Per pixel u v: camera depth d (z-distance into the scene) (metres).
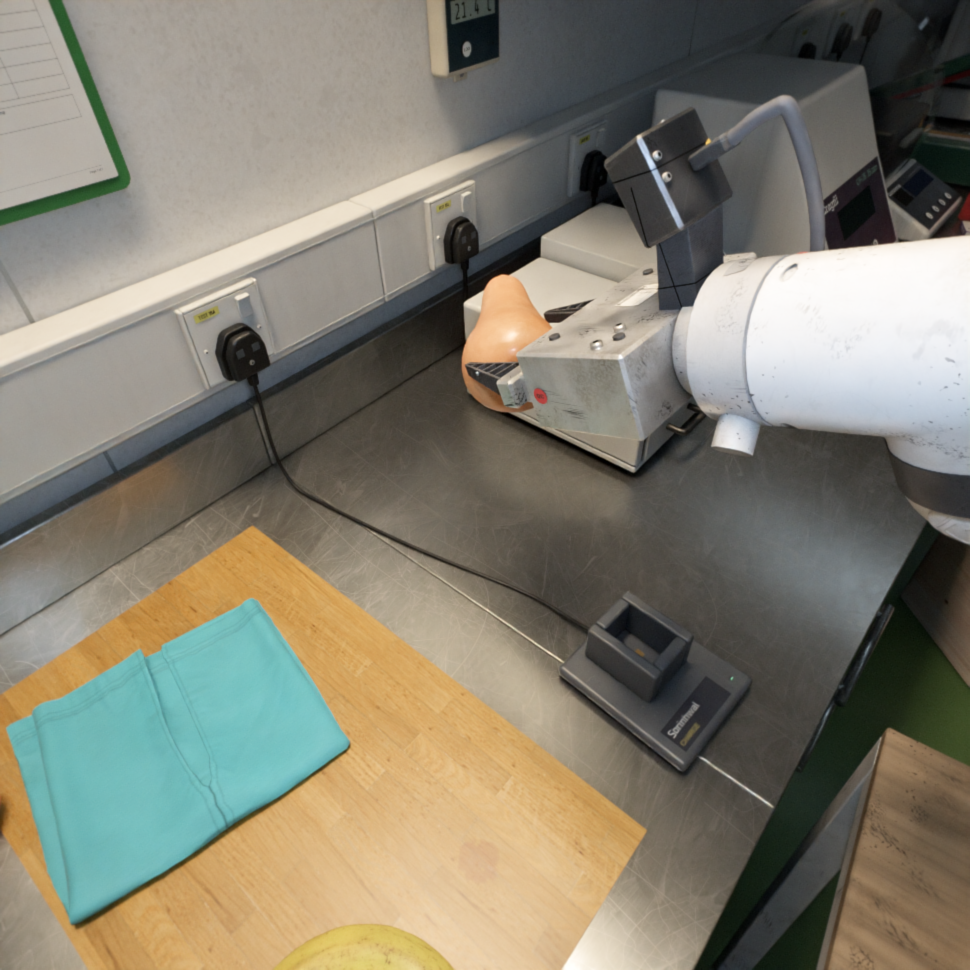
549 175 0.984
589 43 1.000
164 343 0.642
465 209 0.861
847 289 0.257
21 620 0.672
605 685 0.589
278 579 0.703
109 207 0.601
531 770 0.552
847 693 0.771
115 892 0.488
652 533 0.737
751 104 0.879
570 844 0.512
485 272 0.998
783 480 0.792
